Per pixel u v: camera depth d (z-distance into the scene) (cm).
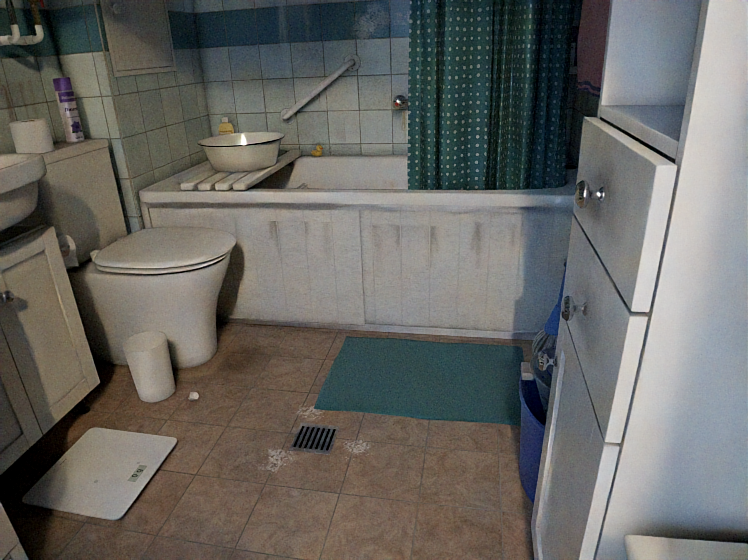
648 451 55.4
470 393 163.9
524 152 172.4
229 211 194.9
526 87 164.1
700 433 53.3
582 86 126.5
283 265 200.2
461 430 149.4
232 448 146.0
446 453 141.1
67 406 148.0
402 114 234.8
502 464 136.4
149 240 176.9
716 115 40.9
